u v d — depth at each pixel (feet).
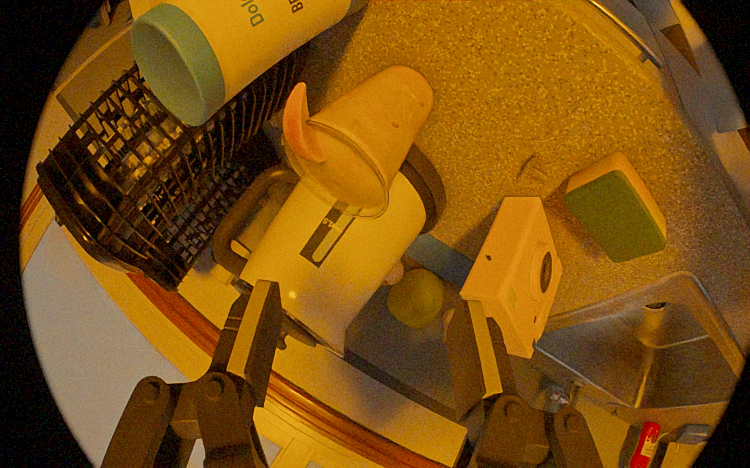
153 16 0.338
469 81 0.817
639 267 0.953
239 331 0.278
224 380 0.232
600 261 1.061
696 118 0.984
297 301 0.947
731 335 0.794
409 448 1.947
